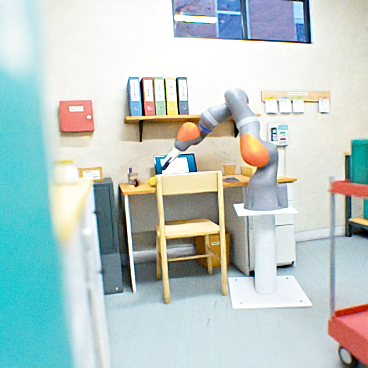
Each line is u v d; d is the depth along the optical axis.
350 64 3.033
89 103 2.406
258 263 1.964
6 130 0.184
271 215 1.918
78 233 0.823
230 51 2.725
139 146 2.610
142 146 2.616
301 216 3.047
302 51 2.894
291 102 2.912
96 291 0.913
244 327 1.633
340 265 2.392
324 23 2.925
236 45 2.733
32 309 0.203
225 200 2.596
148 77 2.324
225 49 2.713
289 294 1.945
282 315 1.728
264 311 1.783
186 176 1.889
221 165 2.799
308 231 3.068
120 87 2.530
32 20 0.293
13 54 0.211
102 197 2.033
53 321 0.267
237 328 1.627
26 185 0.222
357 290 1.965
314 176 3.043
